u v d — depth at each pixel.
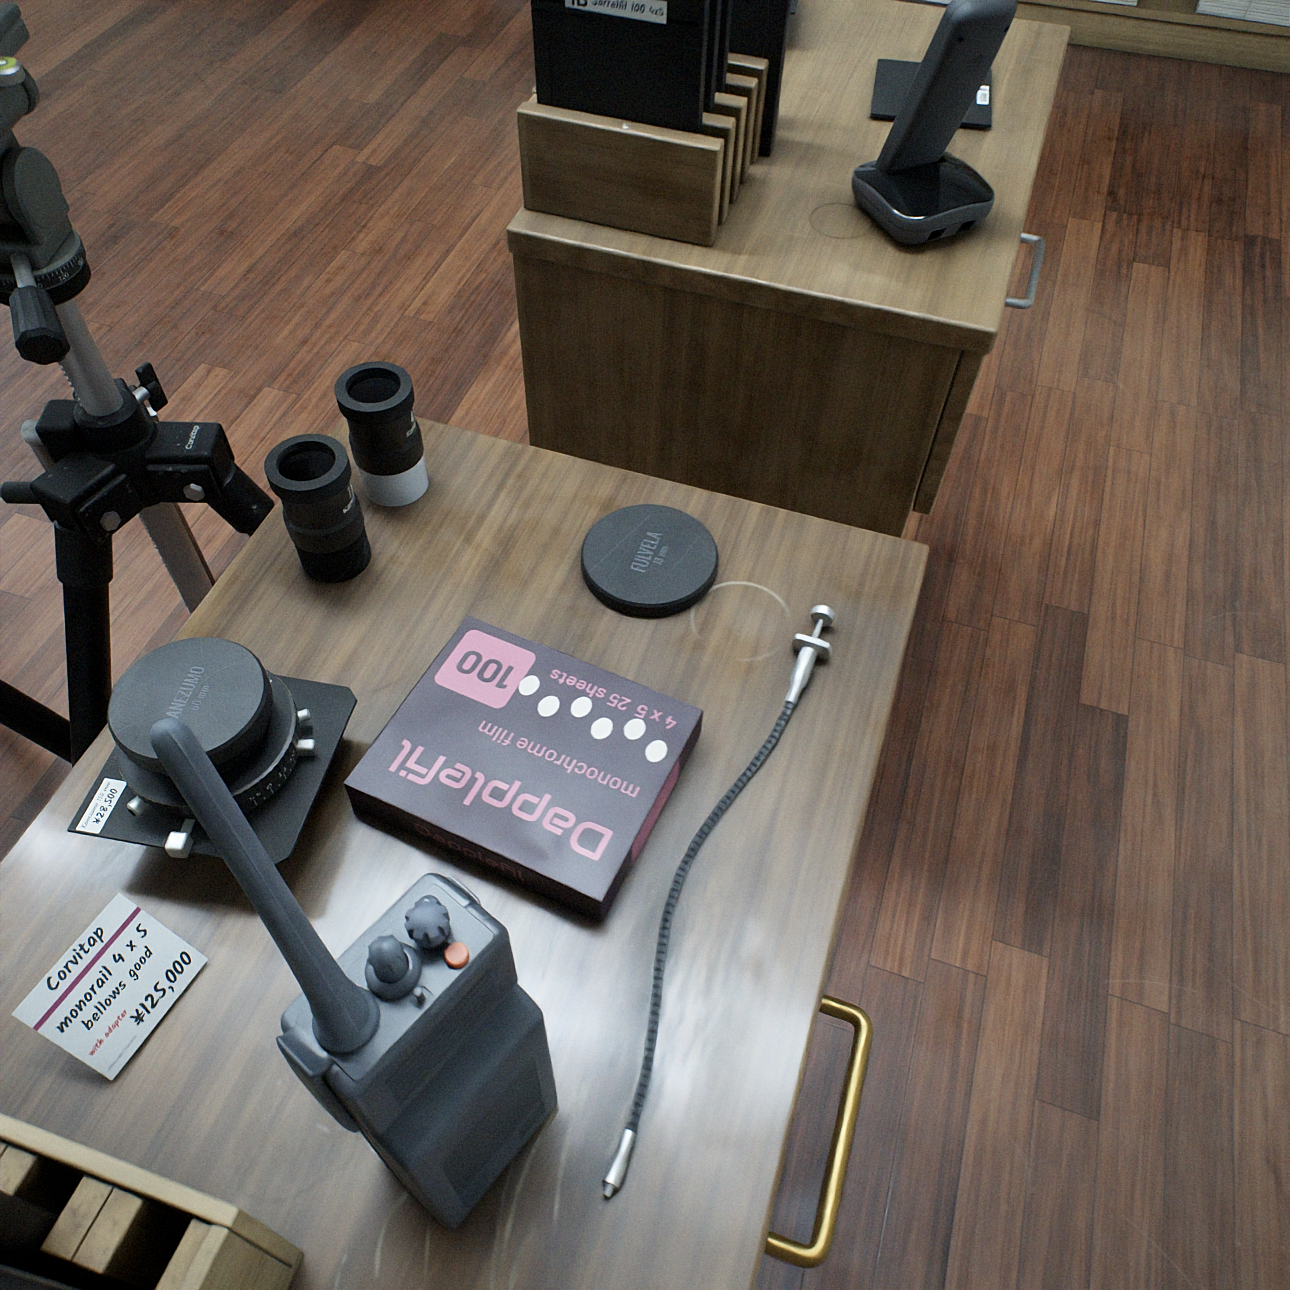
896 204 0.788
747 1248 0.411
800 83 0.952
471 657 0.545
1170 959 1.308
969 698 1.532
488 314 2.048
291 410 1.878
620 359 0.886
